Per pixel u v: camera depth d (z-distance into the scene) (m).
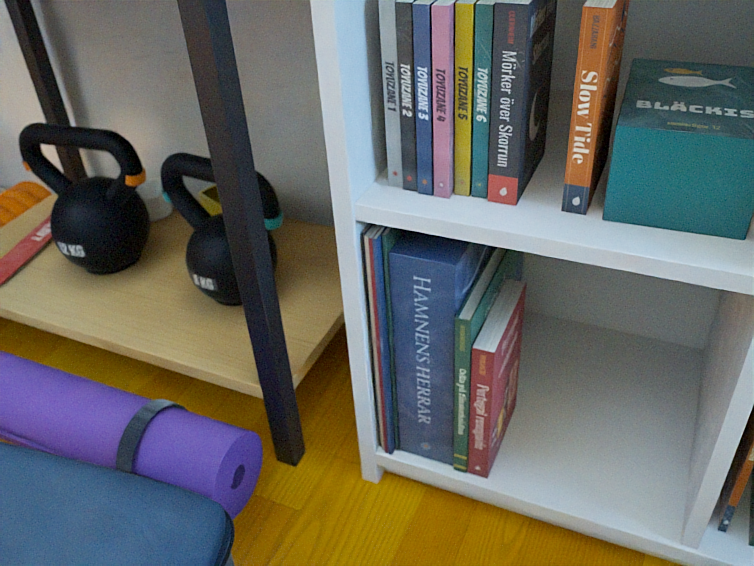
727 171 0.542
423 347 0.743
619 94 0.823
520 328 0.817
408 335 0.742
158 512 0.594
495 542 0.821
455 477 0.825
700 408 0.840
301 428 0.920
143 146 1.270
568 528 0.827
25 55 1.178
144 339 0.943
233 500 0.853
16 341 1.179
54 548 0.568
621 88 0.818
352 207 0.657
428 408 0.795
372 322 0.742
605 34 0.522
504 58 0.561
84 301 1.022
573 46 0.814
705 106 0.571
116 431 0.859
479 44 0.567
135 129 1.254
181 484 0.820
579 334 1.012
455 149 0.630
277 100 1.087
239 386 0.875
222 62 0.614
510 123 0.591
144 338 0.945
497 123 0.596
